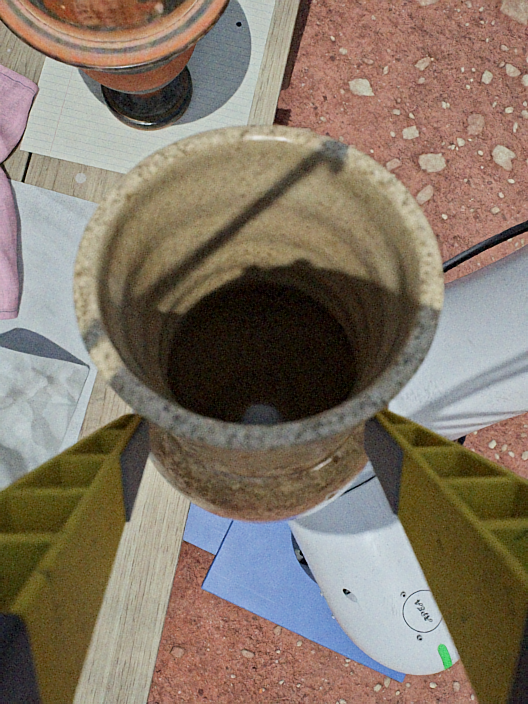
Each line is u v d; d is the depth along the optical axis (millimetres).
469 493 85
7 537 68
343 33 1386
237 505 146
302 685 1221
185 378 204
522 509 84
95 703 442
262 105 503
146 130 490
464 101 1393
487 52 1411
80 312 94
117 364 90
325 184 116
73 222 478
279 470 135
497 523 71
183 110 488
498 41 1415
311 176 116
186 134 495
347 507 412
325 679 1226
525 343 261
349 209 117
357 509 411
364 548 411
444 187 1365
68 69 492
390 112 1373
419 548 91
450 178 1367
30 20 326
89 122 489
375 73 1381
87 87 492
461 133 1384
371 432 120
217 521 1228
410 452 97
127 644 449
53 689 61
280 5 514
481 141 1385
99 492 83
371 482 414
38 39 325
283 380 232
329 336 199
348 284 135
